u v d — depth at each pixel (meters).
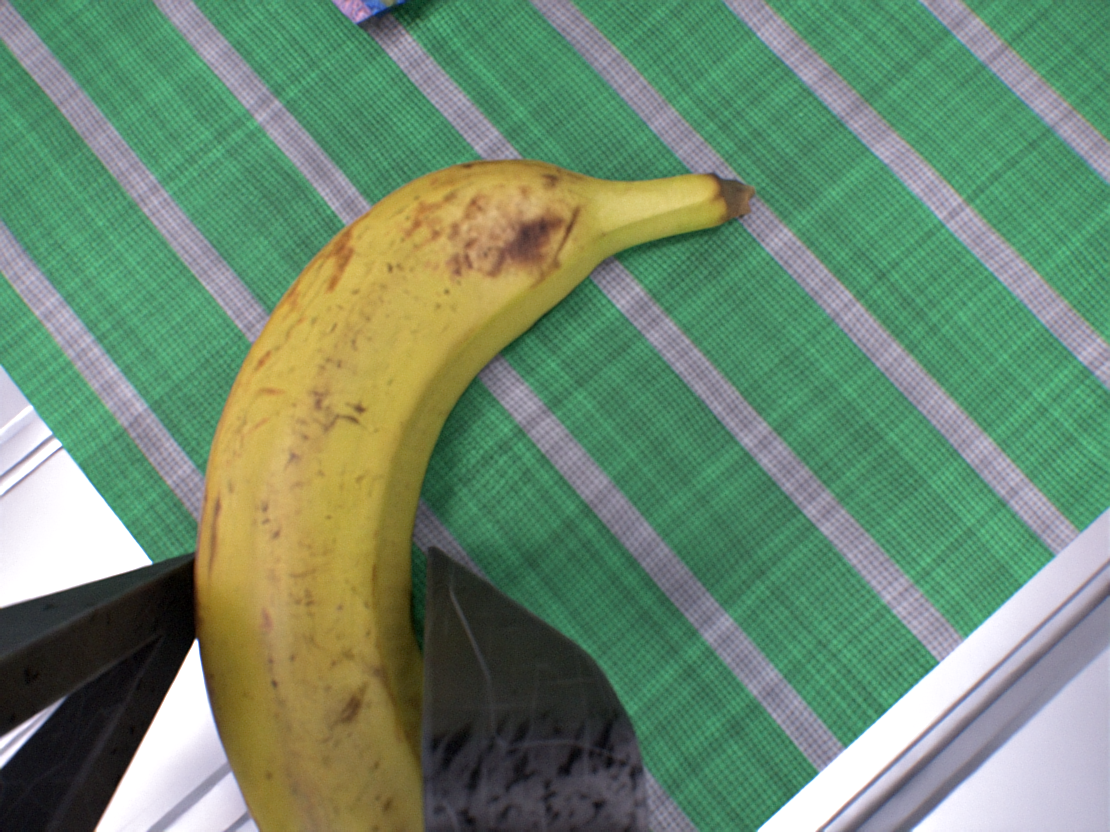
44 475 0.158
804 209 0.158
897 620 0.147
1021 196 0.156
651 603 0.148
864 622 0.147
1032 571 0.147
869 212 0.157
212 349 0.158
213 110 0.165
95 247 0.162
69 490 0.157
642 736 0.145
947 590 0.147
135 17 0.168
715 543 0.150
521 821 0.068
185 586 0.132
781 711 0.145
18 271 0.162
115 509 0.154
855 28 0.162
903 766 0.156
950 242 0.156
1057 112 0.158
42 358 0.159
